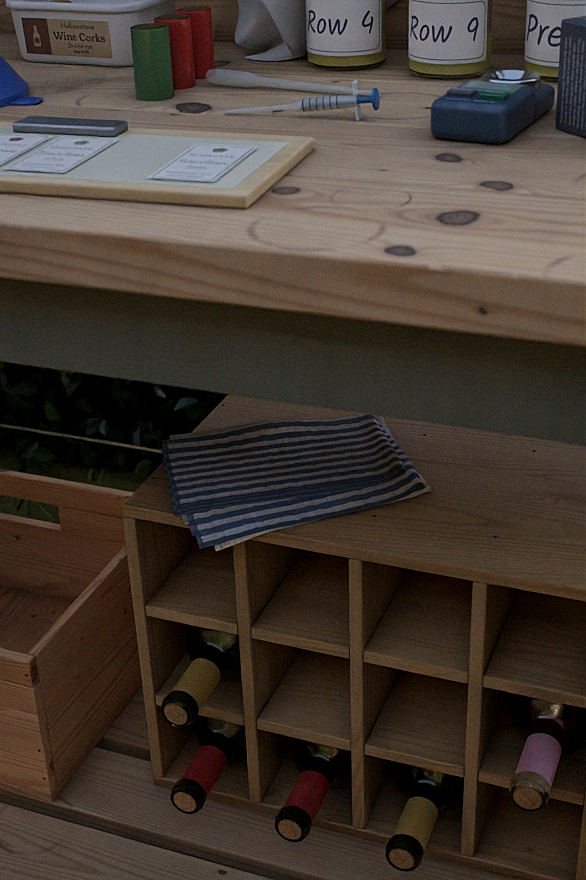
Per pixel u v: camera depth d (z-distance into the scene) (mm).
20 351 835
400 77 1042
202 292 710
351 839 1157
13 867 1139
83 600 1214
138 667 1348
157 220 731
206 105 977
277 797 1191
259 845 1154
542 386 708
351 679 1073
